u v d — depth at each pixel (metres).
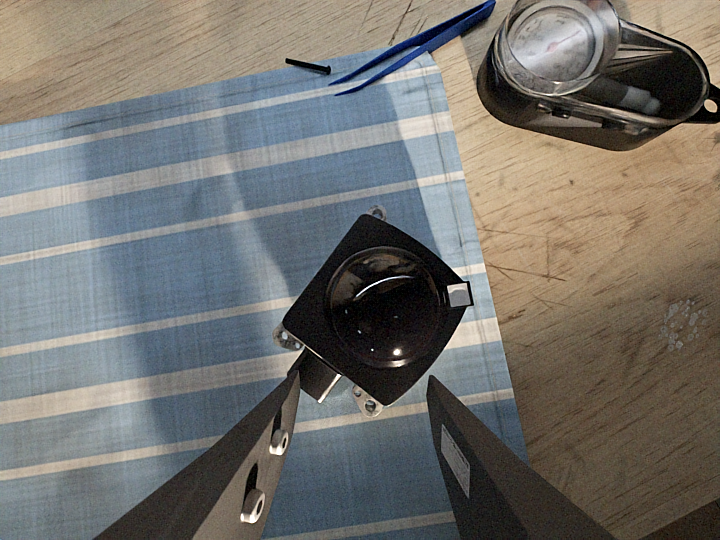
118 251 0.179
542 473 0.158
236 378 0.168
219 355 0.170
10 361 0.176
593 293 0.167
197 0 0.200
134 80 0.196
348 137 0.180
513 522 0.053
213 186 0.181
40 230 0.184
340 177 0.177
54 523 0.164
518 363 0.165
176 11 0.200
